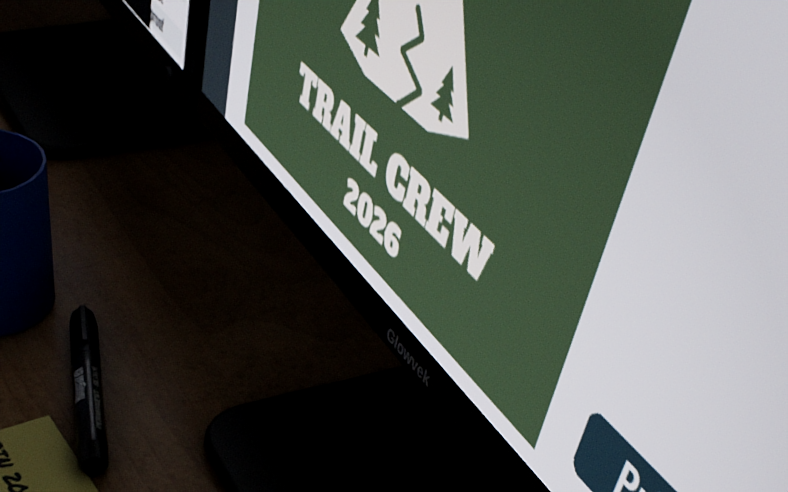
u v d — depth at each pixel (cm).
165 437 67.5
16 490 63.6
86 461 63.8
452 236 49.5
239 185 89.5
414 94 50.3
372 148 54.2
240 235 84.2
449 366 51.4
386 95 52.4
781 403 35.1
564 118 41.8
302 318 76.9
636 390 40.7
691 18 35.8
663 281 38.7
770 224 34.3
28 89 97.5
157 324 75.7
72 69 100.7
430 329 52.3
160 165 91.3
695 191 36.8
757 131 34.2
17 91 97.1
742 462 36.9
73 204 86.4
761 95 33.9
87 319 72.8
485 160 46.5
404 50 50.4
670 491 40.0
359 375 72.6
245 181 90.0
